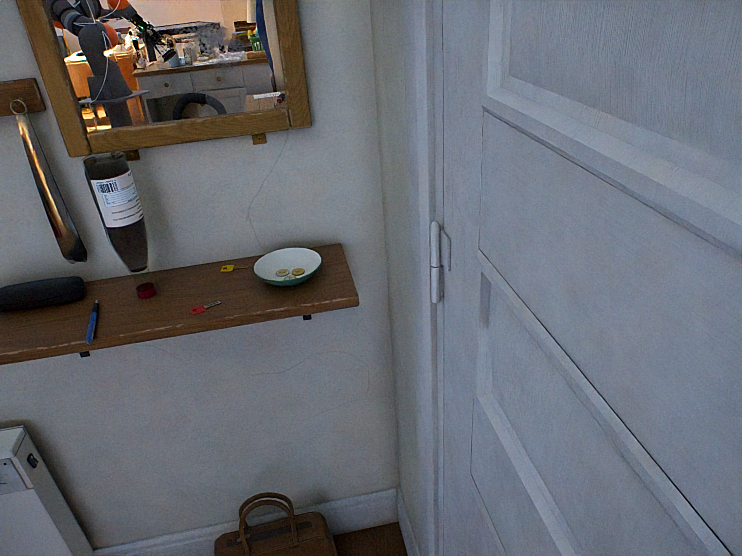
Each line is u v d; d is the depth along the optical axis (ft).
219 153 3.105
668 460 0.960
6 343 2.781
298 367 3.961
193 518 4.524
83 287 3.112
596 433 1.243
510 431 1.818
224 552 4.113
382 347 4.021
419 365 2.811
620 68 0.936
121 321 2.888
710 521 0.872
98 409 3.803
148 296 3.067
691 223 0.797
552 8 1.118
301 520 4.310
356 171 3.318
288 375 3.979
